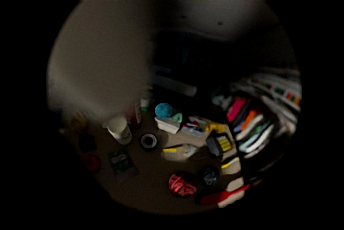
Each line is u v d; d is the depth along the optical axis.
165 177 0.112
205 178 0.089
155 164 0.151
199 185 0.082
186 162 0.174
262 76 0.687
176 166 0.156
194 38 3.177
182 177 0.093
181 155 0.202
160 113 0.260
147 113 0.382
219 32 1.699
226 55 2.722
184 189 0.055
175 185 0.069
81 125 0.107
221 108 2.136
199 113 1.744
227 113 1.282
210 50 4.341
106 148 0.127
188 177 0.089
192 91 0.947
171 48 6.489
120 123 0.171
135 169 0.112
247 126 0.578
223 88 2.197
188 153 0.210
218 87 2.283
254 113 0.542
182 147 0.237
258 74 0.802
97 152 0.092
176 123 0.285
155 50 5.263
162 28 2.436
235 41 1.686
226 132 0.333
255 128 0.420
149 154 0.181
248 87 1.094
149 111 0.401
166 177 0.112
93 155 0.068
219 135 0.312
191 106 1.987
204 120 0.428
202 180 0.088
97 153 0.089
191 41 3.827
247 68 1.198
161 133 0.286
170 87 1.031
